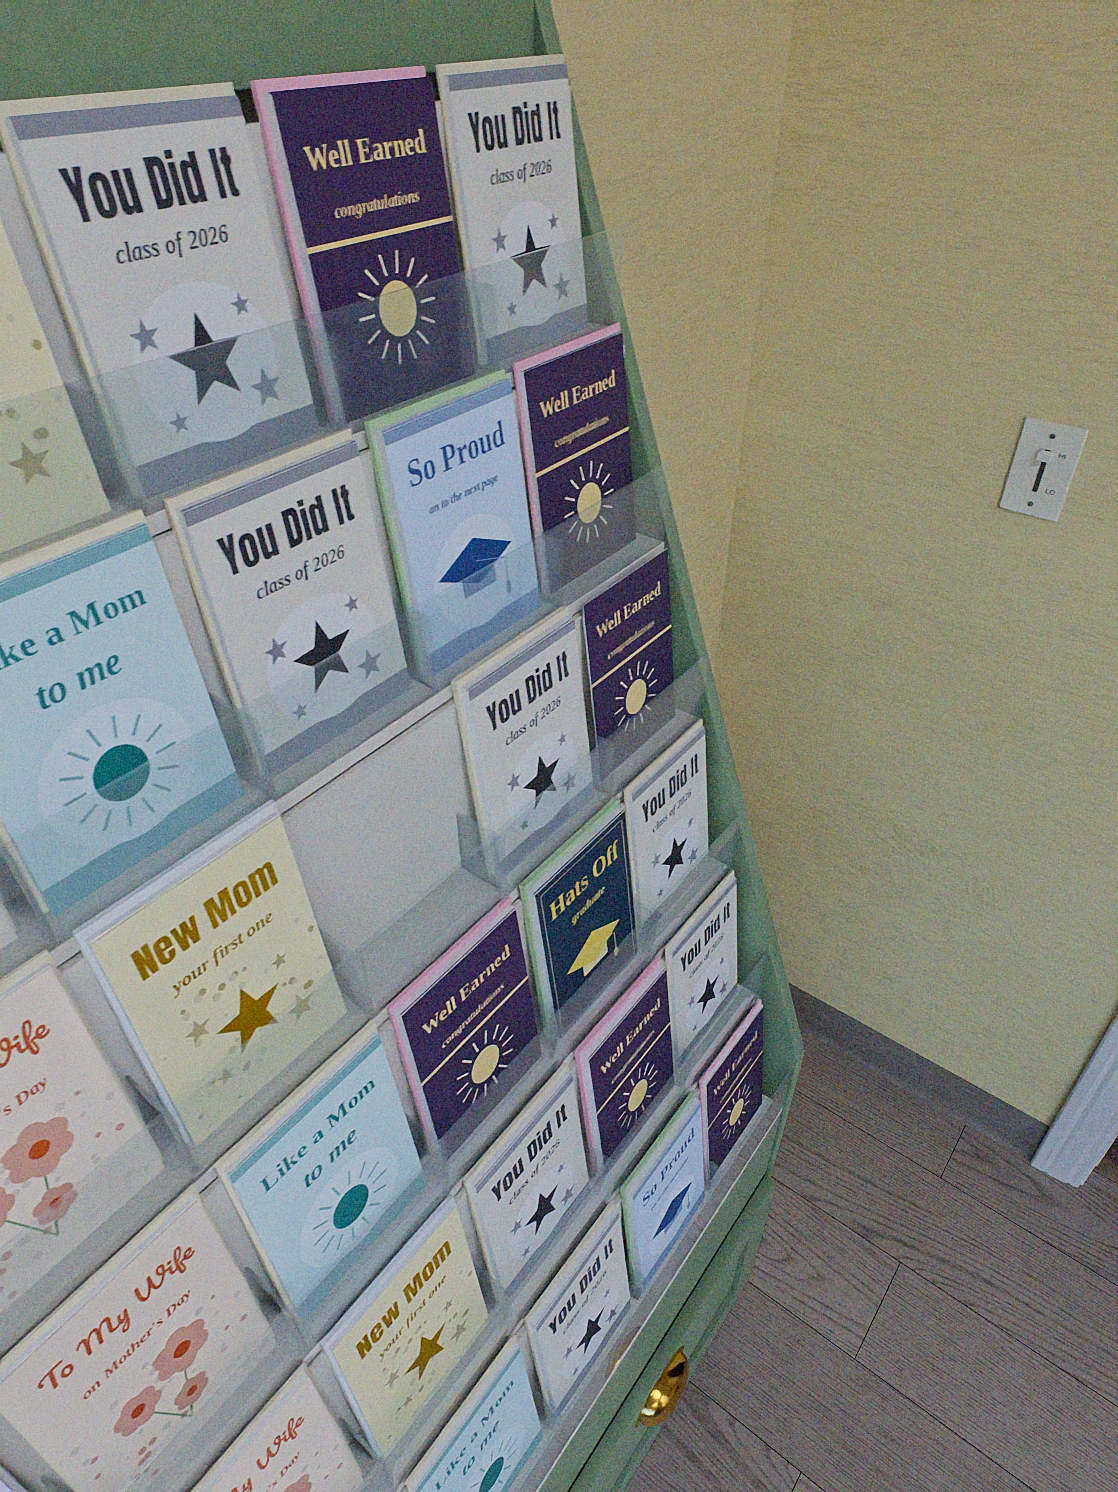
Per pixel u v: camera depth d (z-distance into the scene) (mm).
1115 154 976
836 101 1104
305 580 602
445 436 659
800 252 1210
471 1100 793
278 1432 658
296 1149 640
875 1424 1427
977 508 1233
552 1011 856
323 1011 673
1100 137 976
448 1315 796
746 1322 1533
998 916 1530
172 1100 588
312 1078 643
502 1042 807
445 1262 768
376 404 648
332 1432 710
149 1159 591
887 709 1465
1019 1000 1588
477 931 745
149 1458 614
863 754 1534
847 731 1531
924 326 1165
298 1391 663
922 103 1054
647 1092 984
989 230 1075
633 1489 1365
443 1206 753
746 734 1665
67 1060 527
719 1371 1480
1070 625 1235
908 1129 1788
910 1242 1630
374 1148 707
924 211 1104
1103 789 1317
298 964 641
